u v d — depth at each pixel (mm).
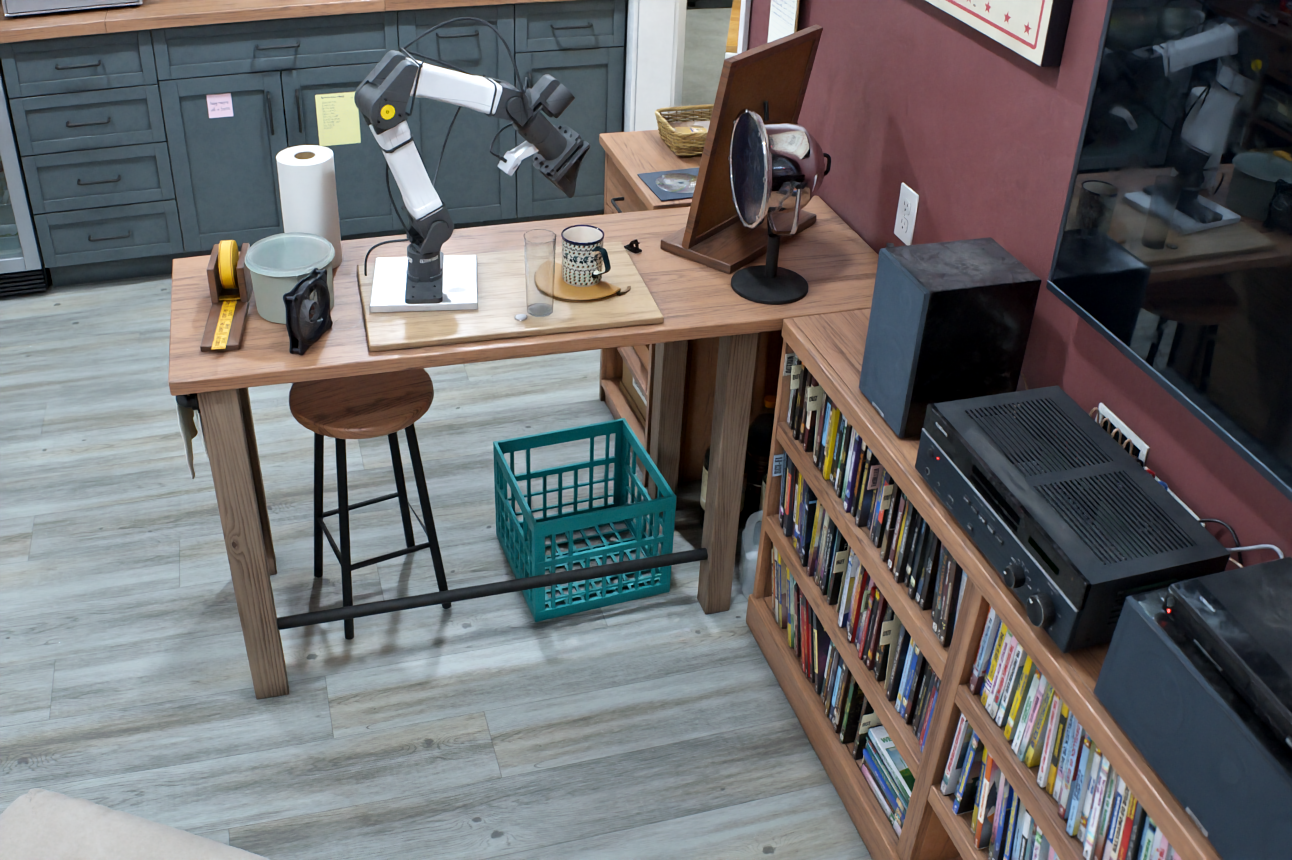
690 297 2432
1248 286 1507
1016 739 1779
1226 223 1529
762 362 3131
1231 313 1543
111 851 1735
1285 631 1361
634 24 4022
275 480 3221
